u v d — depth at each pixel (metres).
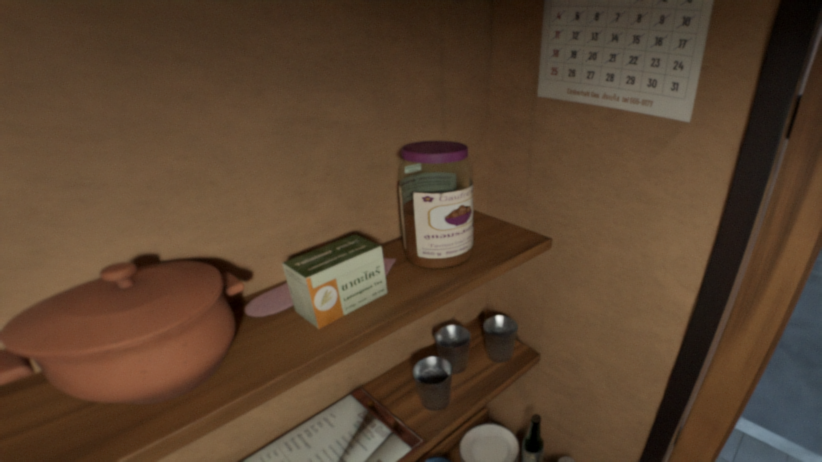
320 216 0.622
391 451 0.693
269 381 0.423
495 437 1.189
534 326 1.004
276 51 0.473
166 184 0.433
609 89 0.649
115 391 0.325
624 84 0.629
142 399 0.347
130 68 0.373
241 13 0.426
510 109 0.794
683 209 0.657
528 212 0.873
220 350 0.396
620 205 0.729
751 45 0.496
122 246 0.419
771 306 0.659
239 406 0.399
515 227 0.842
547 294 0.933
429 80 0.684
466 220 0.648
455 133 0.783
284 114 0.514
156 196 0.429
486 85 0.794
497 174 0.886
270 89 0.486
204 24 0.404
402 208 0.629
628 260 0.764
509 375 0.895
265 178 0.528
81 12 0.340
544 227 0.862
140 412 0.365
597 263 0.812
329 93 0.553
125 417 0.358
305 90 0.524
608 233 0.769
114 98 0.372
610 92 0.650
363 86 0.592
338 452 0.677
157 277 0.374
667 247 0.703
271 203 0.549
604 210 0.755
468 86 0.759
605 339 0.876
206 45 0.413
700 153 0.603
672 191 0.657
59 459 0.317
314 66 0.519
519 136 0.808
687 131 0.601
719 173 0.597
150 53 0.380
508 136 0.825
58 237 0.377
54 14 0.331
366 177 0.664
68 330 0.305
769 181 0.569
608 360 0.894
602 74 0.645
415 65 0.648
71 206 0.376
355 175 0.645
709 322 0.693
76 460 0.317
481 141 0.848
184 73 0.407
